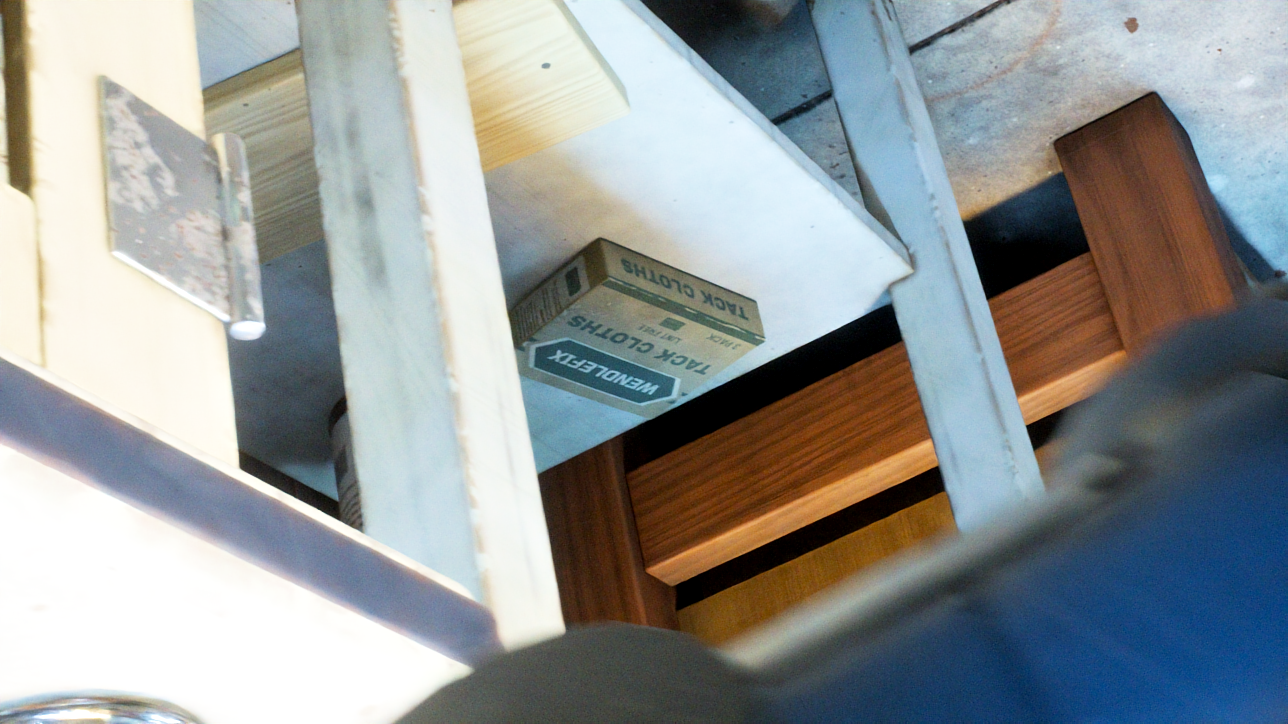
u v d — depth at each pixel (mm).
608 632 69
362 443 796
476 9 1130
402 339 805
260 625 358
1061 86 1693
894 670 63
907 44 1623
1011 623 63
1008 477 1335
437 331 797
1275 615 61
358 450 796
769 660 66
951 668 62
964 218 1813
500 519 770
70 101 451
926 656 63
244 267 469
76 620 340
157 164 464
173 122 477
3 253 411
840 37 1524
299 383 1408
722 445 1823
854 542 1773
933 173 1461
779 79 1631
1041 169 1776
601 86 1195
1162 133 1697
